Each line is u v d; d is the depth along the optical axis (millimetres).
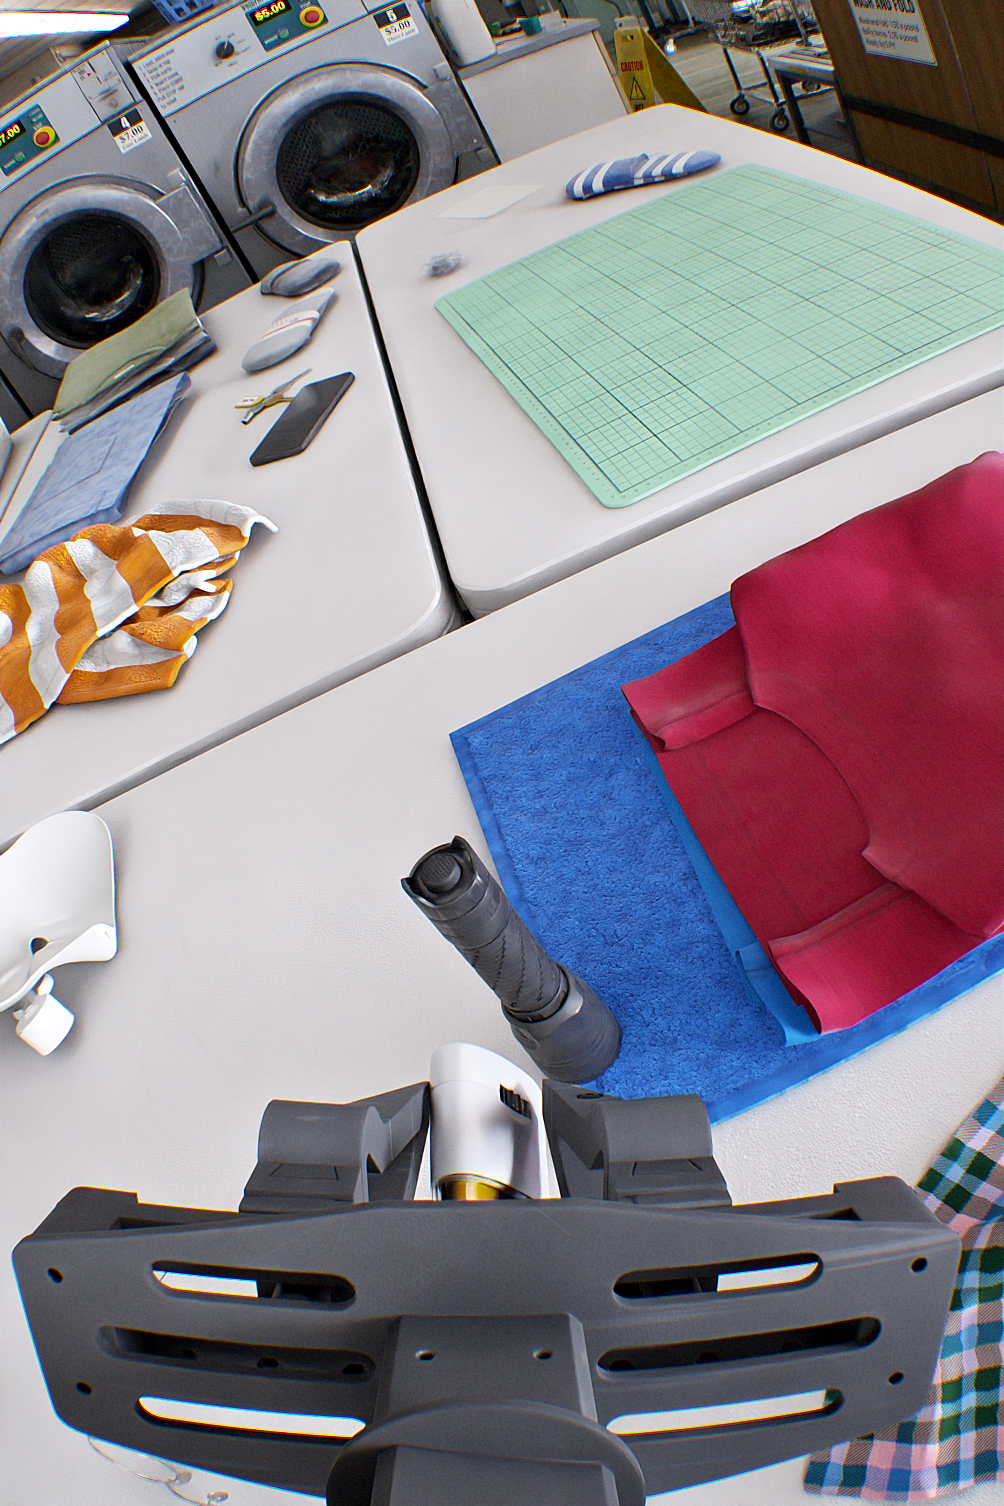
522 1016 386
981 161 2313
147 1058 527
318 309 1296
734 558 615
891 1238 131
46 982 581
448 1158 216
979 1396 252
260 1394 130
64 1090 533
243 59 2117
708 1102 387
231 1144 466
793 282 838
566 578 670
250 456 1047
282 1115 174
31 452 1528
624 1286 157
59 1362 129
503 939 353
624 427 766
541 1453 96
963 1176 321
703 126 1333
